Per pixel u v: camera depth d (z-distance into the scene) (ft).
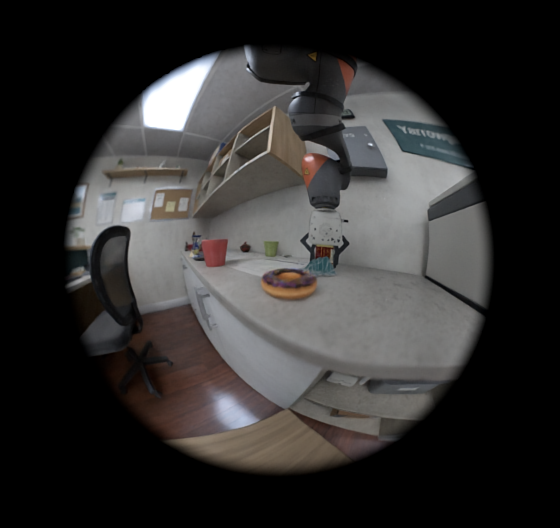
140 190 1.400
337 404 0.317
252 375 0.855
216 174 2.373
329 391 0.543
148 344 0.904
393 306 0.361
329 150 1.158
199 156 3.104
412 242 0.817
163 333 1.909
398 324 0.226
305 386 0.369
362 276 0.950
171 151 1.629
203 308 0.965
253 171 1.452
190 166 3.195
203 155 3.162
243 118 1.533
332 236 0.977
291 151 1.278
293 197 2.095
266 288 0.603
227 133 2.187
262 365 0.606
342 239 1.011
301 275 0.726
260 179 1.755
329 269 1.064
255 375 0.788
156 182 2.014
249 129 1.372
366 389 0.347
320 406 0.637
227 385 1.235
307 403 0.778
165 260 3.429
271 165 1.303
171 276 3.728
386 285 0.652
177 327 2.596
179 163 2.586
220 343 1.350
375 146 0.608
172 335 2.090
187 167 3.085
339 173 0.765
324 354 0.237
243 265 1.352
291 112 0.303
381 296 0.504
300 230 2.108
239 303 0.525
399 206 0.878
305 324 0.387
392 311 0.326
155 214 2.566
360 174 1.144
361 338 0.253
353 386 0.487
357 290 0.651
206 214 3.943
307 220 1.992
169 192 2.844
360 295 0.574
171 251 3.668
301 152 1.516
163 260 3.336
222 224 4.110
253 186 2.046
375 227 1.259
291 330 0.356
